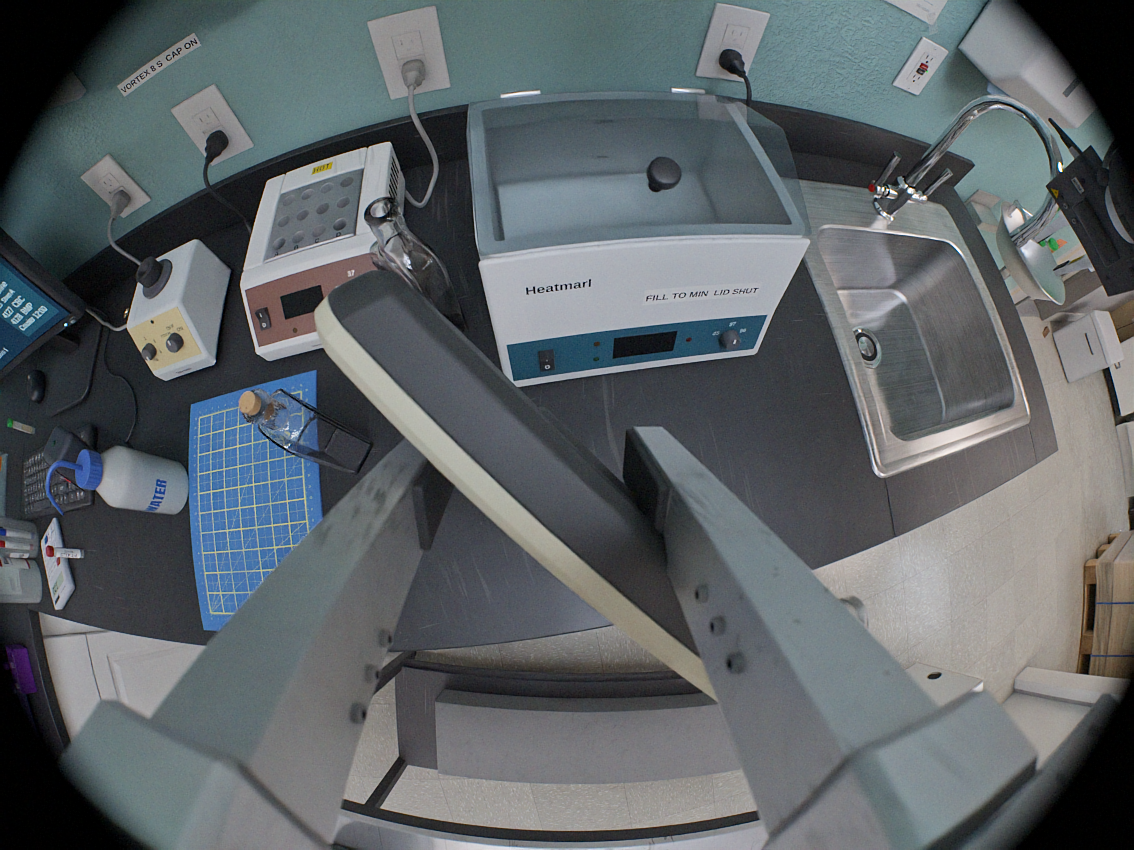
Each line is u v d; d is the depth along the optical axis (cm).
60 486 36.9
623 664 120.4
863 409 46.6
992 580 127.6
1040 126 19.9
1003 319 53.4
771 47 38.9
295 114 38.5
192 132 32.5
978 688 81.9
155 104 25.4
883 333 71.6
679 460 8.2
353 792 102.9
